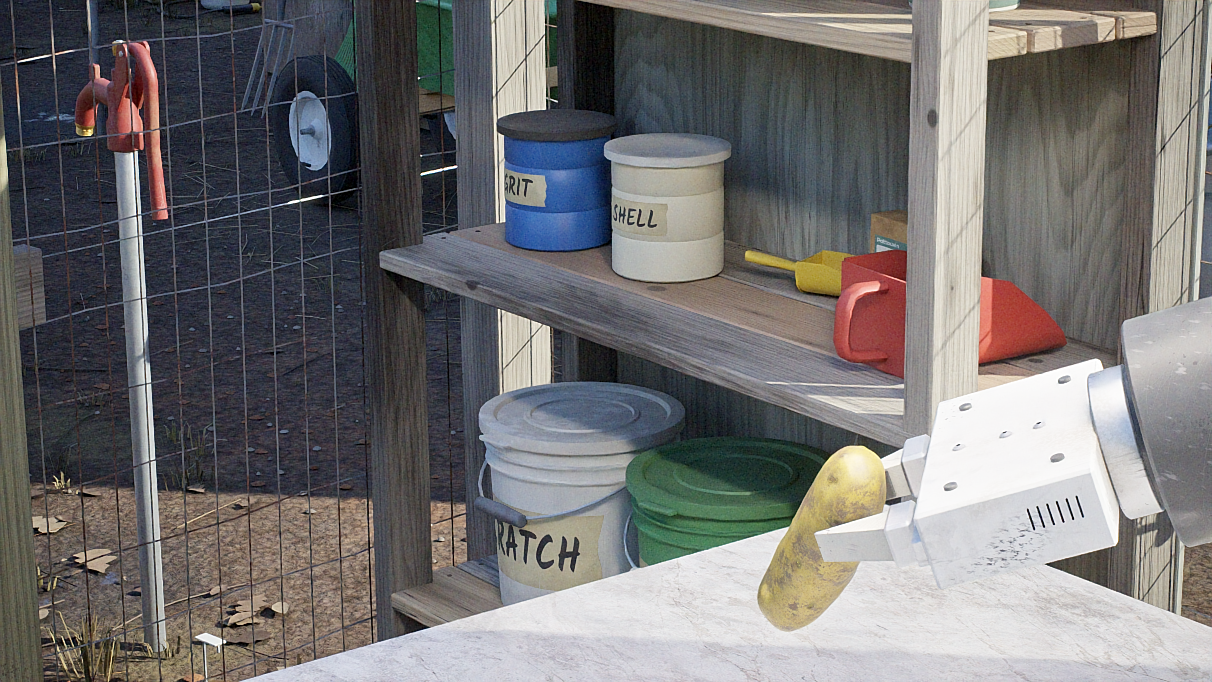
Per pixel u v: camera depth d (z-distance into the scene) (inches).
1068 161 109.90
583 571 125.93
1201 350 43.02
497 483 127.35
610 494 124.20
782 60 122.96
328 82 270.64
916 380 98.51
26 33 385.27
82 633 164.81
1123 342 43.86
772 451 122.59
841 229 121.77
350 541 180.06
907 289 98.03
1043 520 42.81
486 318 141.84
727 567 74.60
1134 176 103.81
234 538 180.84
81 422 206.26
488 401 129.77
